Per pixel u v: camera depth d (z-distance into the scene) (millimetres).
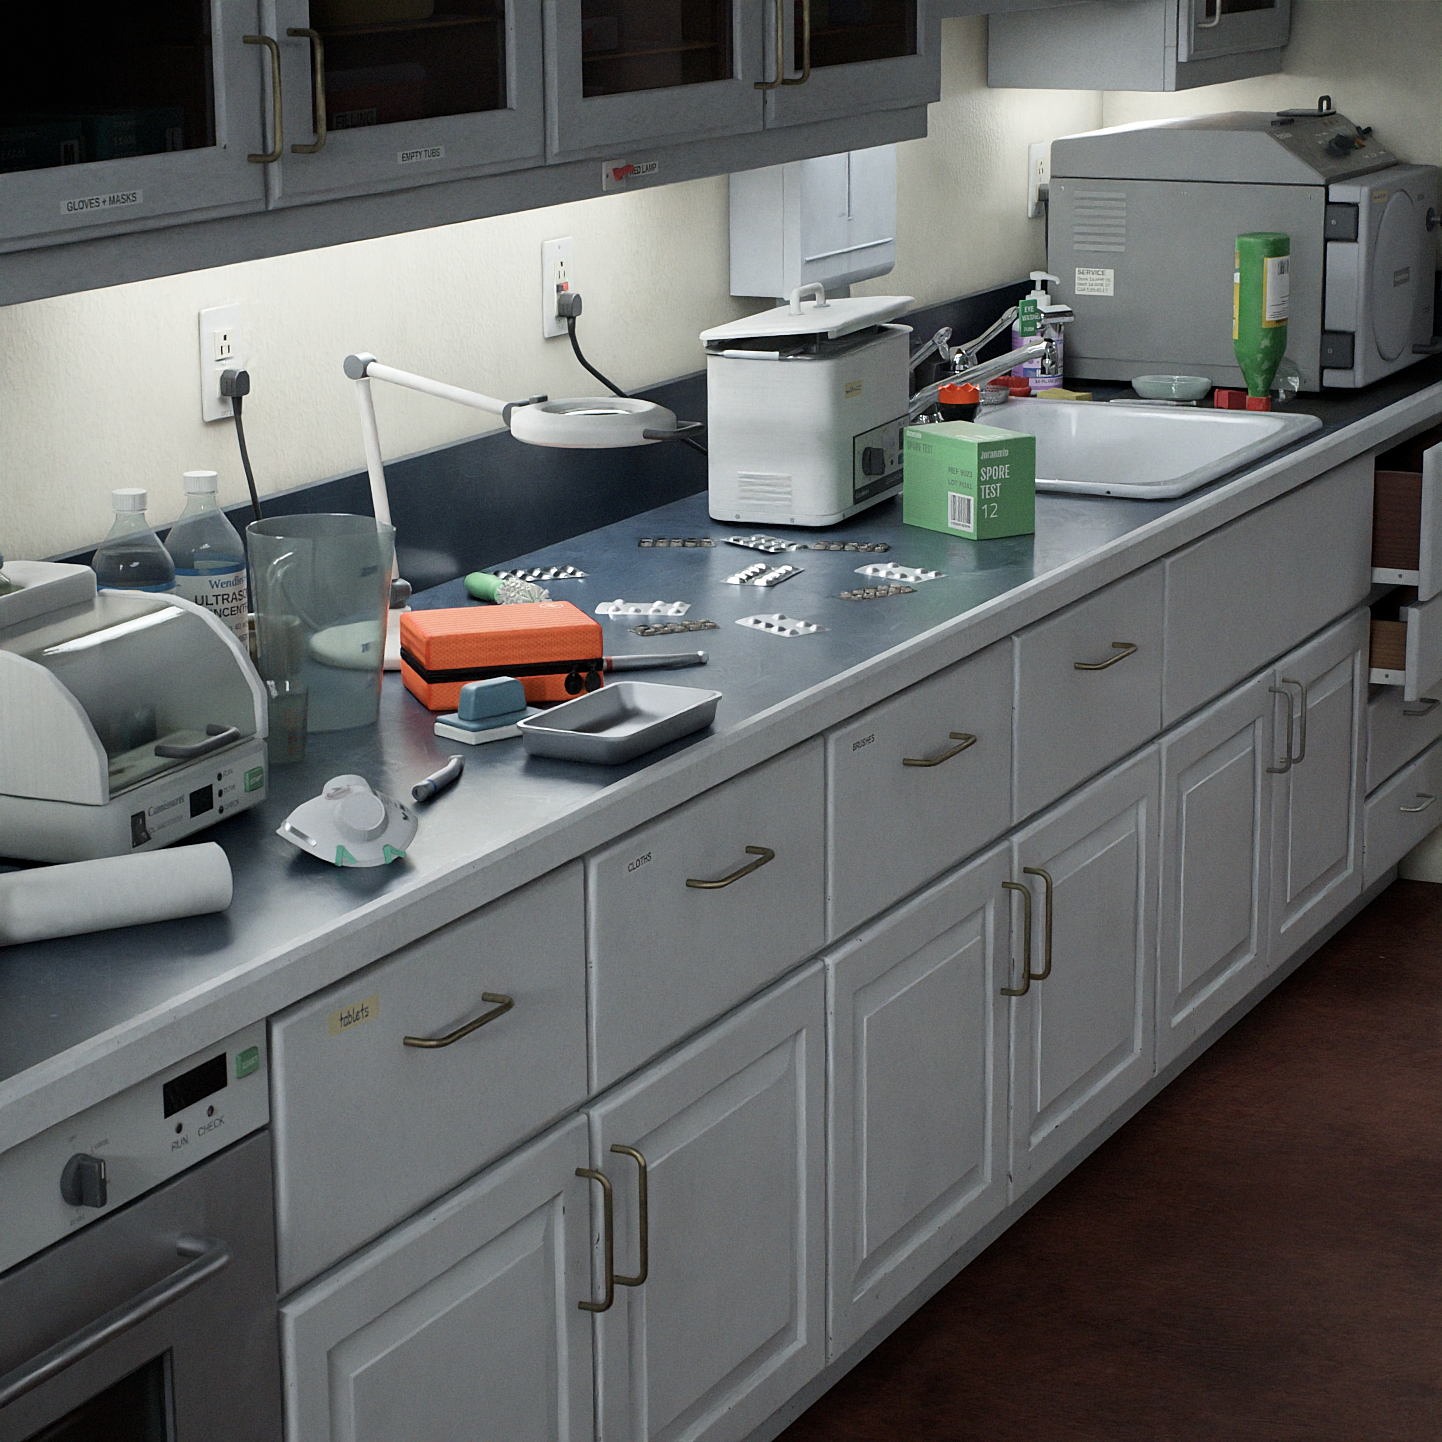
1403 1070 5064
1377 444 5413
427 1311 3018
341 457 3940
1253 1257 4395
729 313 4770
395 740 3394
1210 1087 5001
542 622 3540
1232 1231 4478
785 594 4049
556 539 4359
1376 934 5700
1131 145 5478
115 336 3545
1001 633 3997
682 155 3941
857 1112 3813
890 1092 3876
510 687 3413
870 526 4455
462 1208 3045
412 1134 2957
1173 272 5493
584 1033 3216
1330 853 5322
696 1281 3480
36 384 3438
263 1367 2784
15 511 3428
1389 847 5615
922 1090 3959
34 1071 2473
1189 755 4681
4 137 2936
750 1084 3560
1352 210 5347
